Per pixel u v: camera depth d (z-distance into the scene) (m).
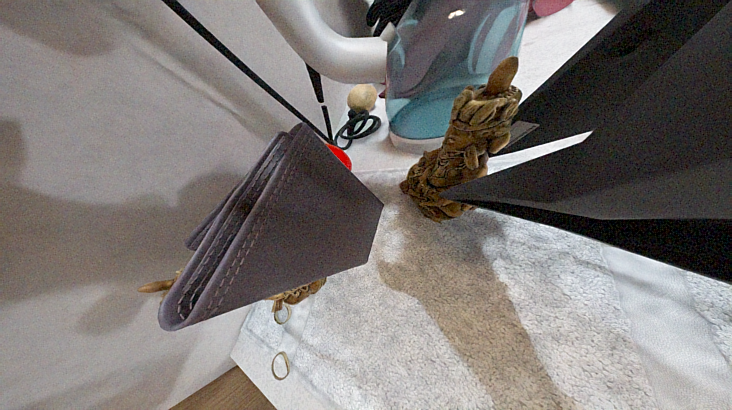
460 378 0.075
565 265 0.078
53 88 0.064
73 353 0.074
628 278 0.069
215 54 0.108
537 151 0.111
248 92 0.129
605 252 0.075
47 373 0.069
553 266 0.080
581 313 0.070
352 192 0.080
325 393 0.094
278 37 0.147
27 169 0.061
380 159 0.174
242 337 0.141
